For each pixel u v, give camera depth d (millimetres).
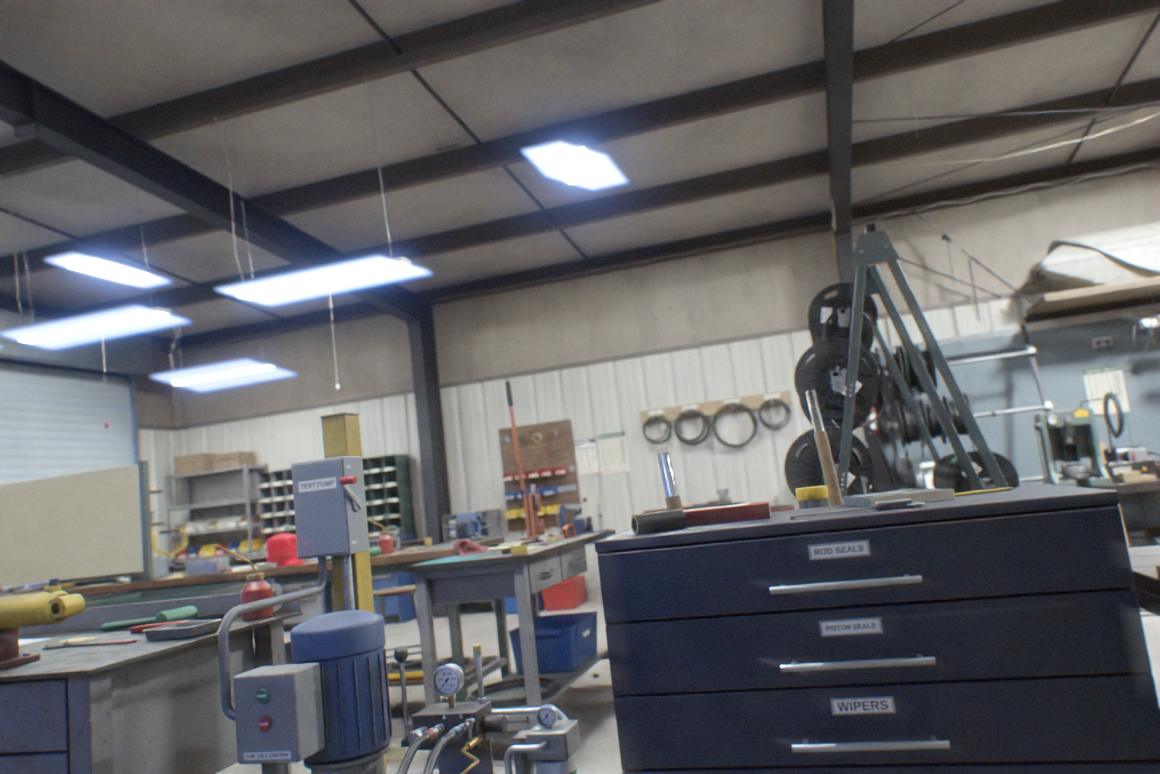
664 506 8640
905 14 5327
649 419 8672
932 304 8202
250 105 5404
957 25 5577
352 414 2498
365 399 9733
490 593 3773
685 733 1472
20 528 5344
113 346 9338
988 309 7953
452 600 3821
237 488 10115
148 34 4858
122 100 5513
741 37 5369
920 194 8297
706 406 8571
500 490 9167
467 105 5888
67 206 6761
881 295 4748
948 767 1352
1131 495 7480
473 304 9574
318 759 1928
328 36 5036
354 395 9917
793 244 8610
